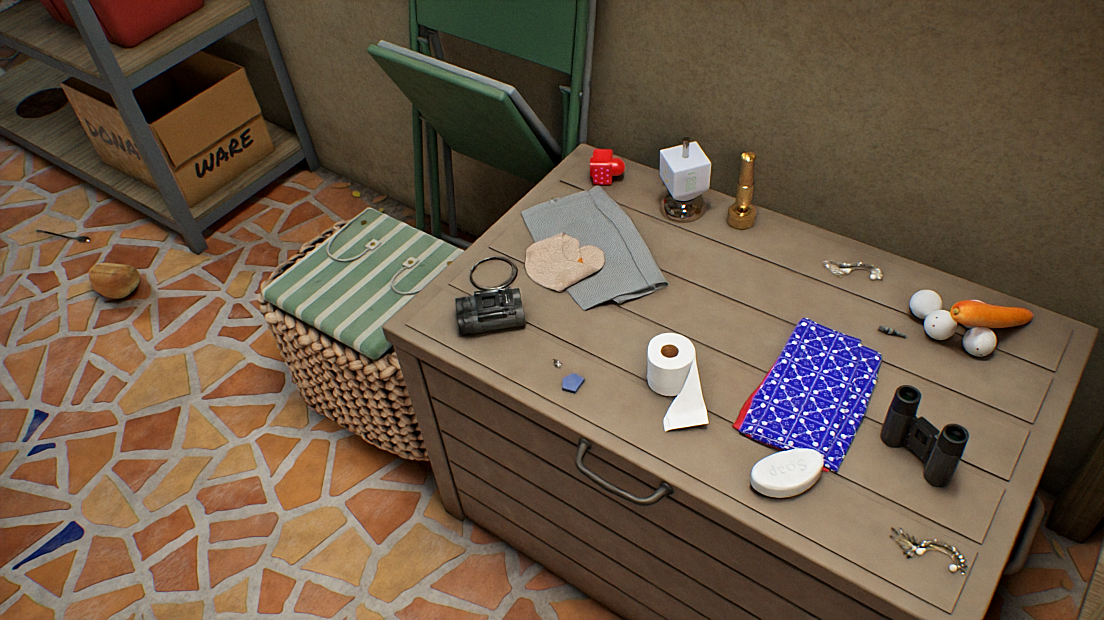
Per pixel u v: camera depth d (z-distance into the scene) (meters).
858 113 1.413
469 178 2.169
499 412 1.313
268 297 1.648
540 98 1.830
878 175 1.465
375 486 1.812
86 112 2.322
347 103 2.279
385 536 1.730
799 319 1.293
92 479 1.875
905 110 1.361
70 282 2.308
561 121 1.837
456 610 1.616
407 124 2.179
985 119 1.294
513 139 1.684
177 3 2.091
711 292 1.347
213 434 1.933
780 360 1.218
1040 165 1.288
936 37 1.259
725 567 1.200
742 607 1.246
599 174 1.519
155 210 2.326
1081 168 1.254
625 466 1.167
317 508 1.787
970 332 1.213
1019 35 1.188
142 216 2.474
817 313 1.298
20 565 1.743
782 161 1.563
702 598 1.306
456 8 1.708
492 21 1.671
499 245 1.451
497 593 1.632
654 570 1.345
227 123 2.293
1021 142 1.283
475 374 1.267
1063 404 1.163
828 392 1.182
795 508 1.082
